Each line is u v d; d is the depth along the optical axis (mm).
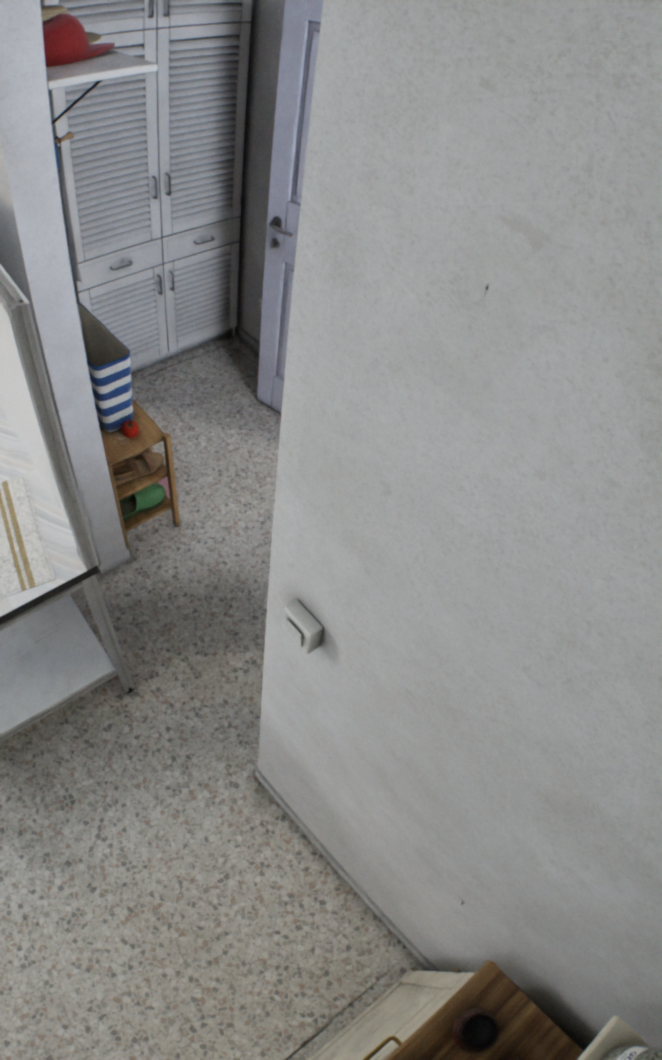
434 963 1682
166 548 2622
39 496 1692
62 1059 1446
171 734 2147
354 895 1889
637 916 720
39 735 2067
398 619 829
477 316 488
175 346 3280
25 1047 1446
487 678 734
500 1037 992
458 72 377
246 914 1811
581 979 952
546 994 1120
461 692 795
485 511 599
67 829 1888
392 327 570
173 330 3191
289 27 1791
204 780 2064
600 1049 728
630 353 401
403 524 715
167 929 1747
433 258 491
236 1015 1614
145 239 2675
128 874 1834
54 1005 1543
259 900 1844
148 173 2433
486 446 555
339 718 1188
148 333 3091
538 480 527
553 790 737
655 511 447
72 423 1867
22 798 1923
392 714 992
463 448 580
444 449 601
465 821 984
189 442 3008
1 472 1727
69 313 1589
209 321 3321
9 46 988
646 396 407
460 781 925
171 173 2512
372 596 853
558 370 455
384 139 459
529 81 344
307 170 542
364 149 480
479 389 528
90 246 2506
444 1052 969
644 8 265
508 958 1175
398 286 537
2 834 1837
